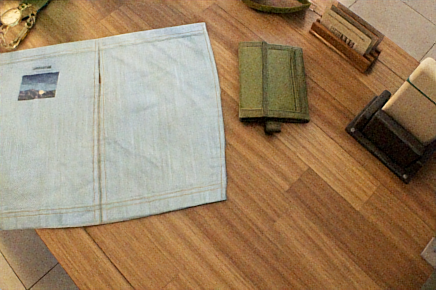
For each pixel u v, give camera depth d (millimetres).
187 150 496
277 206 469
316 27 555
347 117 517
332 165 489
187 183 479
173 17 587
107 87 530
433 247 442
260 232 457
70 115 518
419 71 370
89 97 529
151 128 509
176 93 529
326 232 456
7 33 583
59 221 461
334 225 459
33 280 1293
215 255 447
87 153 496
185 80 538
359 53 533
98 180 482
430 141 428
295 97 515
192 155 493
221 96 530
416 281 430
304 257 445
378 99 476
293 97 514
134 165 489
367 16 1750
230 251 449
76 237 456
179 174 484
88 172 486
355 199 471
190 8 594
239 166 490
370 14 1755
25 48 570
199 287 433
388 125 444
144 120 513
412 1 1794
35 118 517
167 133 506
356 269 437
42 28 585
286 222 461
